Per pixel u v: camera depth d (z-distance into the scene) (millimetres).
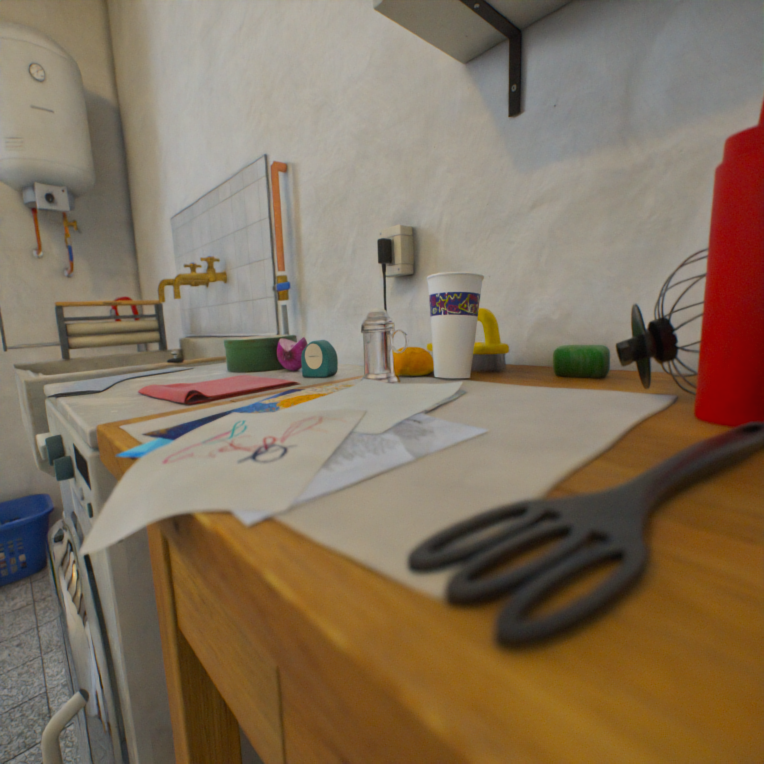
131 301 1734
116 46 2201
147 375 965
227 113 1391
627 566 146
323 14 980
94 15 2220
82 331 1630
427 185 819
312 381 736
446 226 799
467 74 726
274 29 1134
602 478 232
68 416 607
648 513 184
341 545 177
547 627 121
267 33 1161
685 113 516
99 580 595
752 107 472
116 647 546
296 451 297
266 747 283
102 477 493
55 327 2214
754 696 102
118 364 1720
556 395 448
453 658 118
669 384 474
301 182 1129
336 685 132
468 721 100
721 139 495
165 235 2005
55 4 2109
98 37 2239
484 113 712
